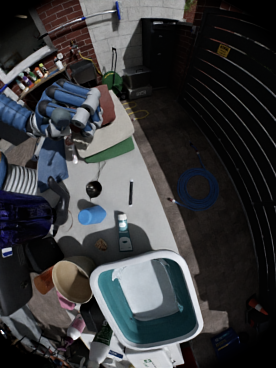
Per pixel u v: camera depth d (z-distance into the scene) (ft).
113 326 0.476
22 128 0.668
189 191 3.553
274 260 1.557
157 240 1.017
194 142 4.083
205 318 1.973
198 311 0.456
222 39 1.071
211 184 3.470
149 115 4.747
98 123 0.615
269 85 0.911
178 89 4.548
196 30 1.462
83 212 0.856
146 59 3.662
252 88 1.364
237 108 2.129
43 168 1.363
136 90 4.659
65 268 0.858
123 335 0.458
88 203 1.206
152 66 3.805
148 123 4.593
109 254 1.021
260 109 1.465
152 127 4.501
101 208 1.140
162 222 1.064
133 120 4.672
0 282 1.103
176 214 3.390
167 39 2.455
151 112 4.799
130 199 1.148
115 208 1.158
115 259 0.999
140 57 3.826
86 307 0.555
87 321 0.482
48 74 2.643
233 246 2.762
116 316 0.557
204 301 2.282
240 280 2.256
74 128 0.853
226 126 2.855
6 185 1.431
